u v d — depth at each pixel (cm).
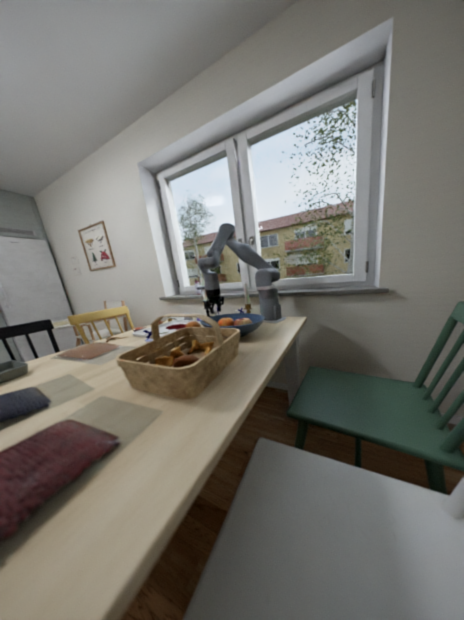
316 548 33.1
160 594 52.5
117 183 162.2
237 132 124.7
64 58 97.2
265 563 31.9
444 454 47.1
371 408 64.4
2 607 15.3
